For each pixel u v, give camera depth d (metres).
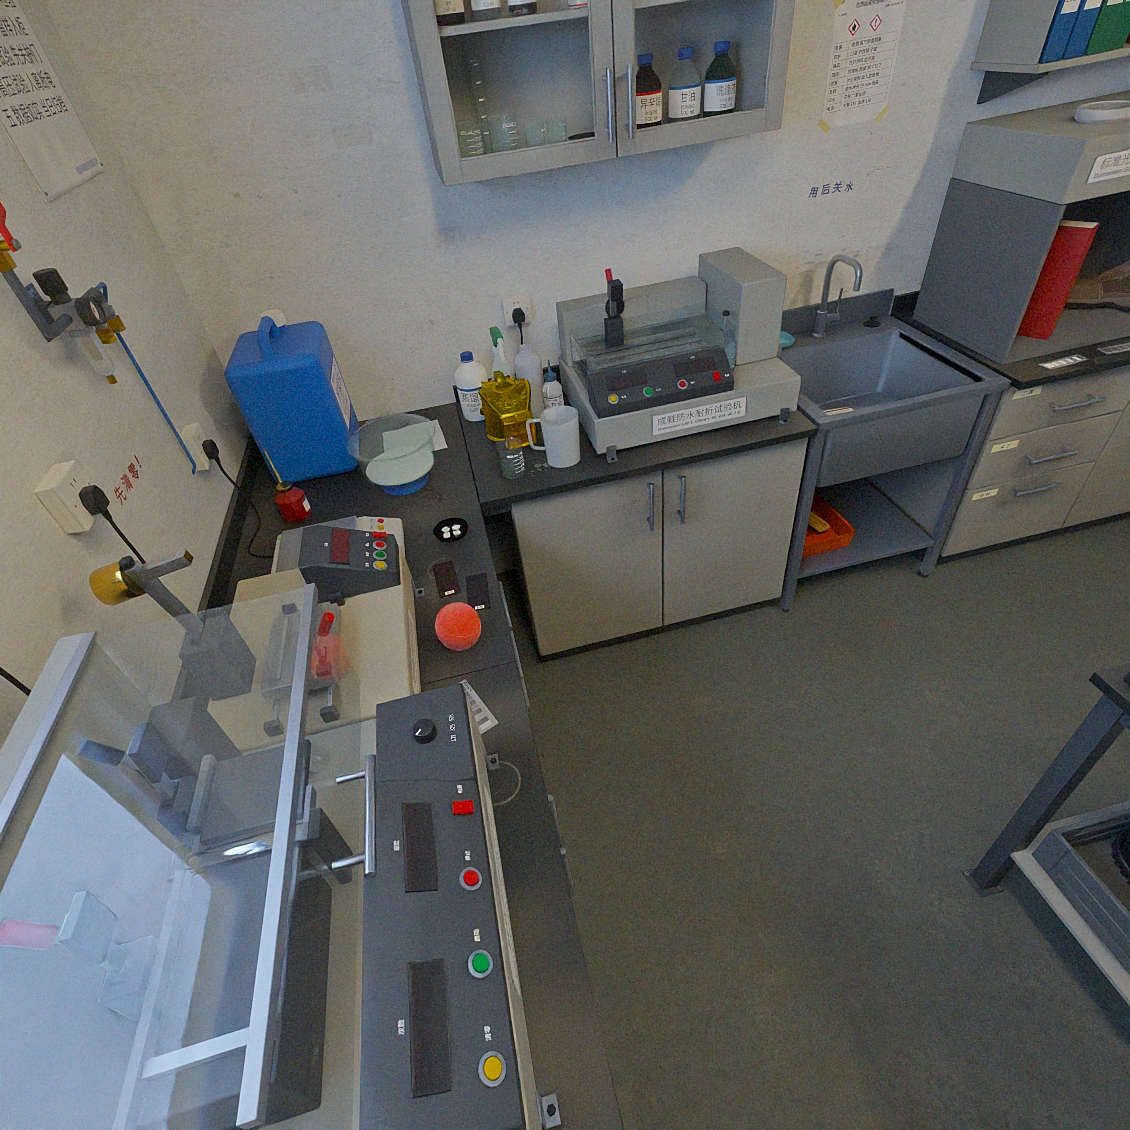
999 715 1.967
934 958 1.516
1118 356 1.927
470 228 1.854
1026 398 1.969
